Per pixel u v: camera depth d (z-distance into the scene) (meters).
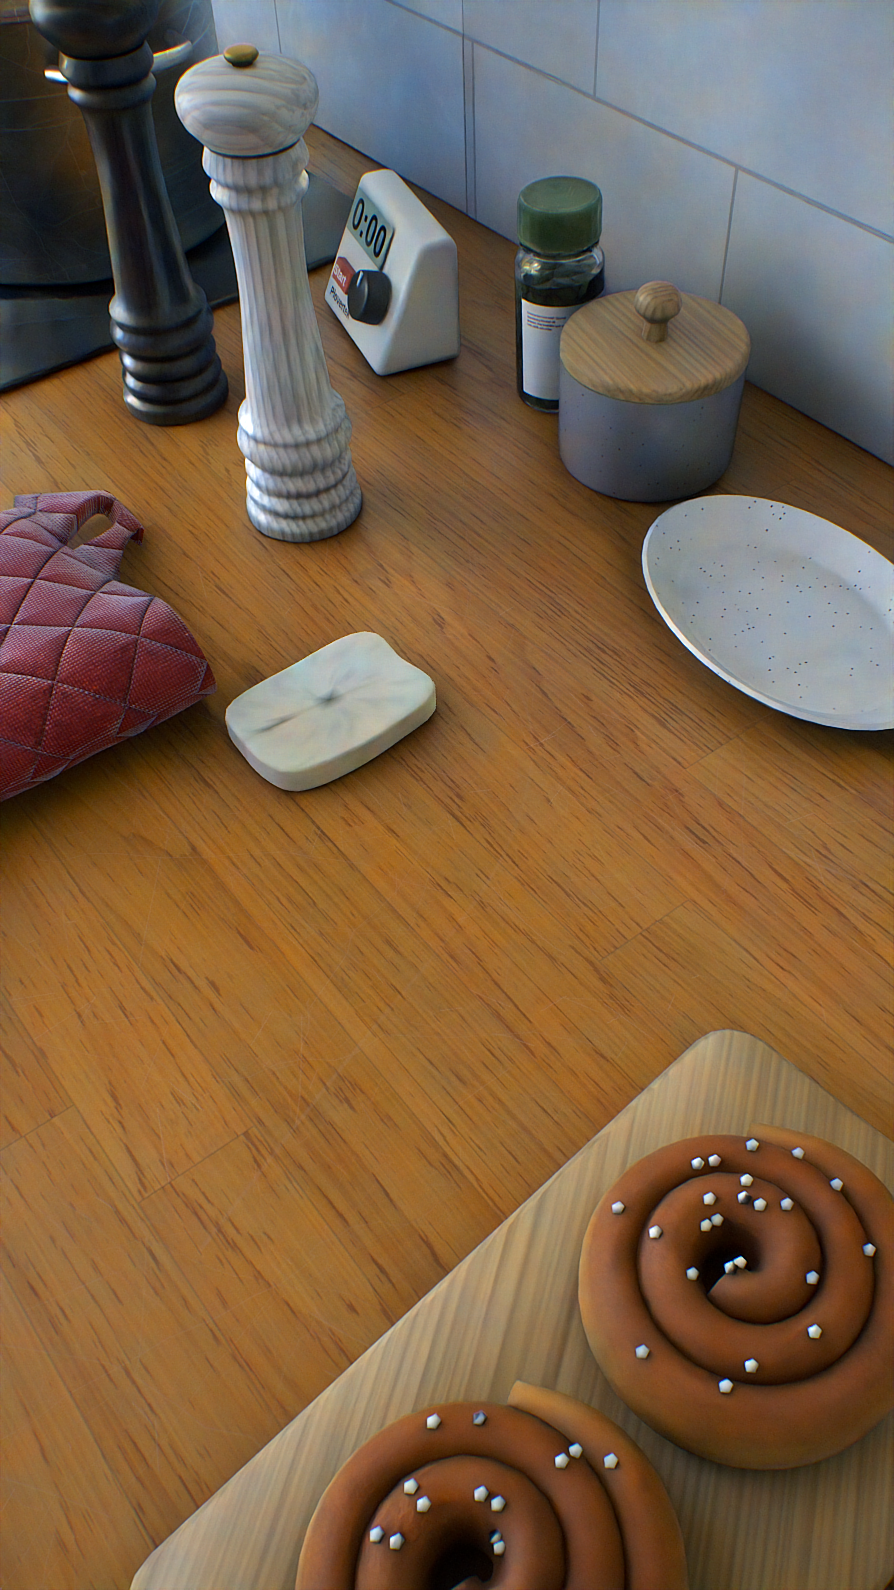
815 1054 0.436
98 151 0.588
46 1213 0.409
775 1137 0.376
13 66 0.668
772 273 0.637
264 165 0.492
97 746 0.510
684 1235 0.347
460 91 0.758
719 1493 0.338
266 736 0.518
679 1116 0.406
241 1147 0.421
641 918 0.473
